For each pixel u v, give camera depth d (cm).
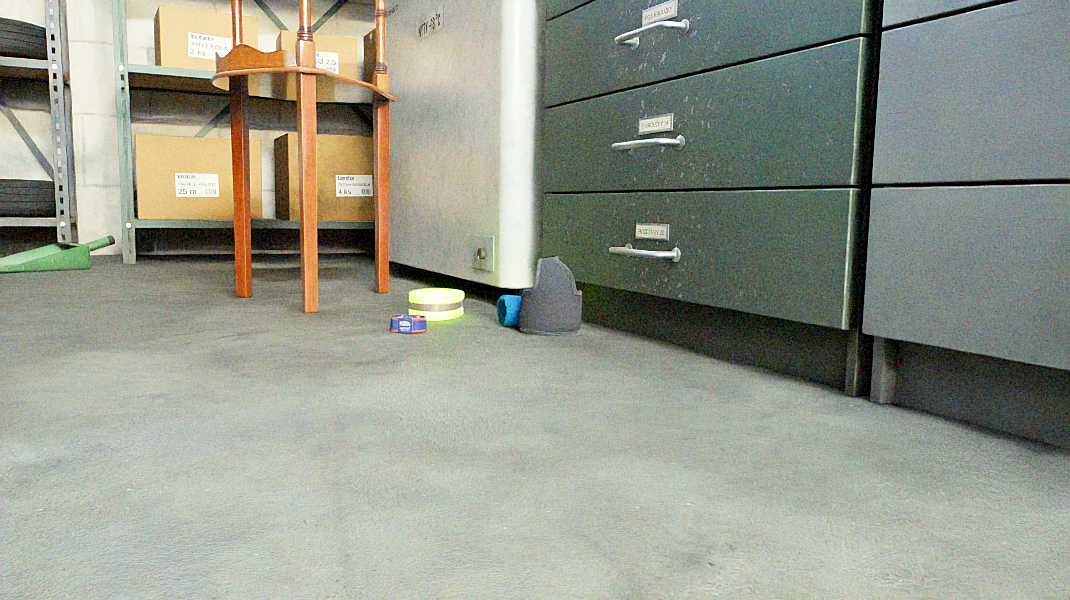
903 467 62.8
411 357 104.8
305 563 44.3
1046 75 65.3
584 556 45.7
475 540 47.6
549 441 68.1
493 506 53.1
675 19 109.4
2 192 246.2
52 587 41.2
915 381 81.9
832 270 86.0
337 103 317.8
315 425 71.9
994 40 69.1
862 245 84.8
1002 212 69.0
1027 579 43.9
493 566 44.2
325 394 83.7
